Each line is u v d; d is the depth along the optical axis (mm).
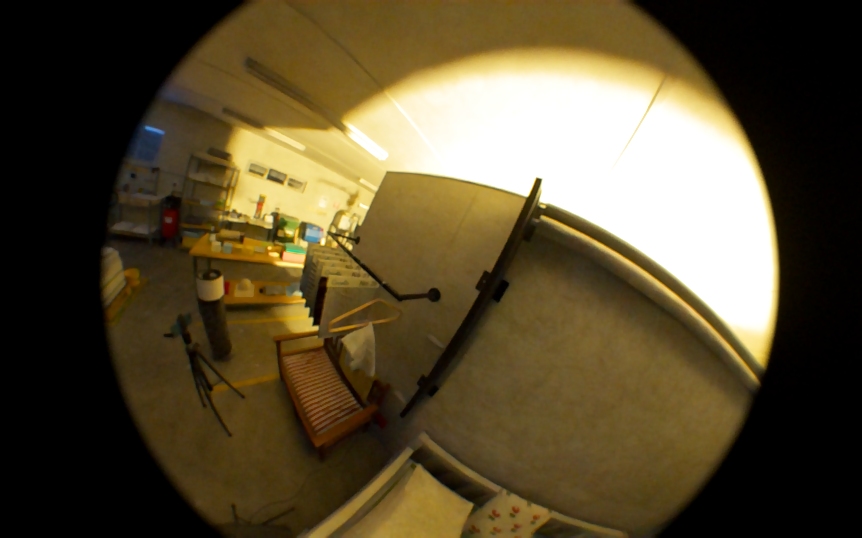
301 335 1067
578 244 417
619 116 173
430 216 847
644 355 283
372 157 1551
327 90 490
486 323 625
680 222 228
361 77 405
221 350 631
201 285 445
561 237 450
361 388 994
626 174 329
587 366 407
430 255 831
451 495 376
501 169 895
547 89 253
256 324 1253
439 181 835
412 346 854
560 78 191
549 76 205
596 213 683
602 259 374
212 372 478
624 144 238
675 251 334
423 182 892
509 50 176
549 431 426
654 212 332
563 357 462
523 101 351
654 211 328
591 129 290
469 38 172
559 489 292
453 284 758
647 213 372
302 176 2560
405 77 397
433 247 825
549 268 519
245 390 635
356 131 978
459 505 326
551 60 151
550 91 254
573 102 243
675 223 256
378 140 1101
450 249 776
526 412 495
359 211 4380
